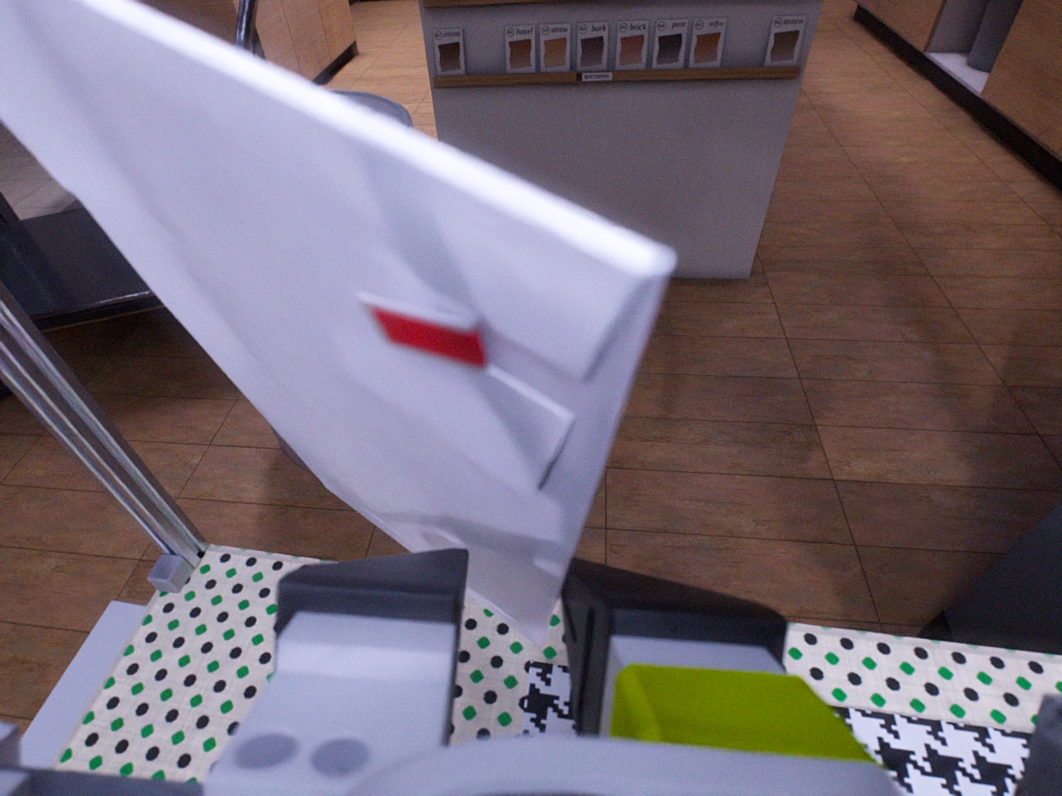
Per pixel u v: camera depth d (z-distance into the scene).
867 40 3.545
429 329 0.050
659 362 1.617
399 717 0.068
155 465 1.474
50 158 0.096
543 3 1.394
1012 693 0.316
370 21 4.719
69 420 0.299
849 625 1.077
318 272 0.061
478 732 0.322
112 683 0.354
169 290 0.129
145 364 1.765
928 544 1.180
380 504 0.191
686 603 0.087
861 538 1.201
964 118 2.643
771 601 1.121
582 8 1.392
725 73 1.424
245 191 0.056
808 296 1.781
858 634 0.345
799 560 1.176
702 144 1.584
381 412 0.095
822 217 2.102
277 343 0.101
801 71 1.428
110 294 1.514
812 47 3.505
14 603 1.223
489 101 1.573
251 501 1.374
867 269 1.860
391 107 1.095
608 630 0.084
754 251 1.792
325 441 0.157
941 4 2.827
